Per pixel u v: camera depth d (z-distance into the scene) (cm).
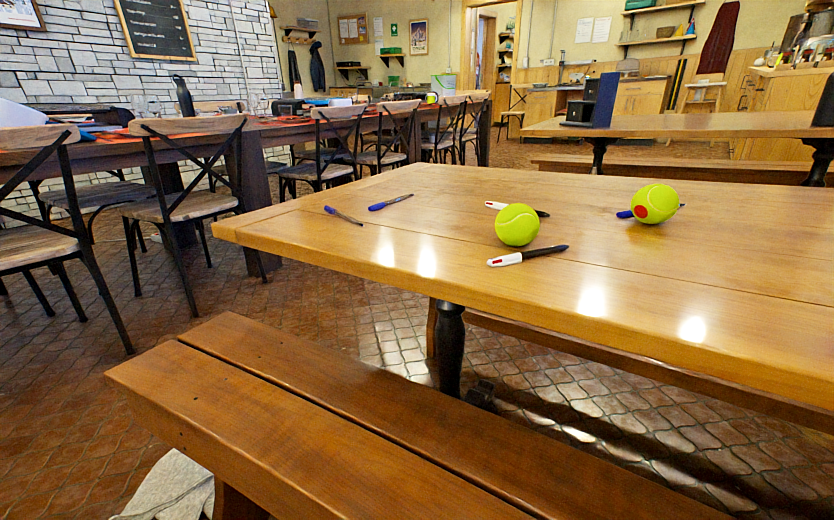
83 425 140.4
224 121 185.2
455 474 64.9
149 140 168.2
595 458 66.0
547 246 66.3
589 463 65.2
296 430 72.2
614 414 136.5
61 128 139.7
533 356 163.8
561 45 668.8
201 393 82.0
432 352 162.8
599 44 643.0
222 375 86.6
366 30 839.5
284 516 68.3
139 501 112.3
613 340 46.2
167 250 280.5
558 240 68.5
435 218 81.6
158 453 128.1
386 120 309.9
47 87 330.6
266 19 466.2
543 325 50.1
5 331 195.2
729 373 41.4
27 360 174.4
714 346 41.6
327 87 905.3
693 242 66.1
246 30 450.1
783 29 546.4
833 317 46.2
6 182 150.4
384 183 111.4
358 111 266.7
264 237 74.5
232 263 257.5
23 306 215.8
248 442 70.5
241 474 71.9
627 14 606.1
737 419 135.4
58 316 205.3
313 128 251.8
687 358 42.9
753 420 135.2
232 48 440.0
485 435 70.0
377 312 197.5
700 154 532.9
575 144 657.7
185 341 99.2
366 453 67.3
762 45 559.1
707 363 42.1
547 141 674.7
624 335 45.3
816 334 43.5
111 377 88.2
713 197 88.2
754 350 41.1
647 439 127.5
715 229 71.0
